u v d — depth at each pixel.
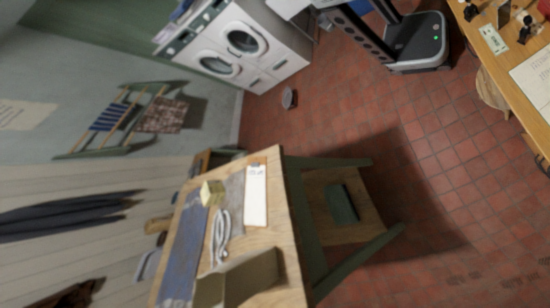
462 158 1.021
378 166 0.906
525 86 0.635
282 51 1.013
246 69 0.694
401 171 0.914
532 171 0.959
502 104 0.854
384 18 1.309
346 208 0.472
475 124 1.177
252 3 0.659
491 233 0.651
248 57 0.667
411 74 1.401
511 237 0.626
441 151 1.044
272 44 0.891
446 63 1.355
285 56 1.063
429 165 0.971
